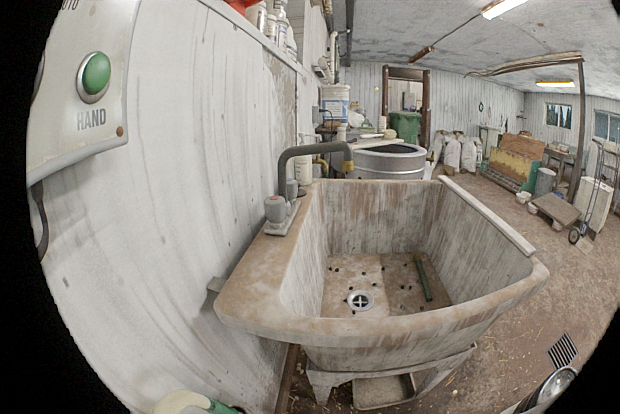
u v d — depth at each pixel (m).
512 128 4.558
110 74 0.053
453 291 0.478
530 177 2.182
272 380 0.405
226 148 0.352
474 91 4.425
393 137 1.431
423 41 2.715
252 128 0.469
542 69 2.006
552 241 1.106
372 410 0.386
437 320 0.186
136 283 0.110
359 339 0.181
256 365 0.341
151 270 0.141
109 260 0.080
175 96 0.200
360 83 4.562
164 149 0.189
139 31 0.107
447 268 0.553
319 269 0.580
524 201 2.010
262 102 0.522
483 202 2.280
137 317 0.089
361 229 0.738
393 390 0.475
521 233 1.433
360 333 0.184
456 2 1.371
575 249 0.791
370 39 2.951
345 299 0.520
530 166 2.152
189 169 0.243
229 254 0.344
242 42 0.366
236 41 0.340
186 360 0.134
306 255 0.434
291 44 0.863
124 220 0.115
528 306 0.636
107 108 0.058
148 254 0.143
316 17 1.336
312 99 1.386
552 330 0.327
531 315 0.556
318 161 1.061
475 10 1.381
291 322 0.197
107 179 0.095
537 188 2.007
